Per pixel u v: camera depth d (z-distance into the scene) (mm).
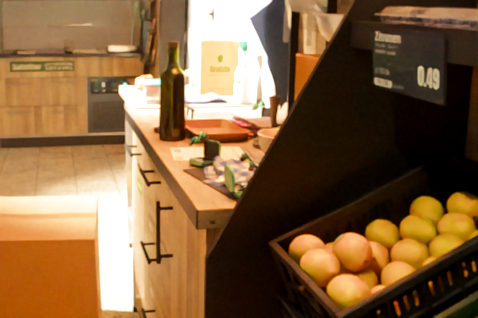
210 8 3516
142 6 6270
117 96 5826
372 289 934
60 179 4690
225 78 2930
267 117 2047
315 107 1141
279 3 2162
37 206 2377
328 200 1190
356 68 1146
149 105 2587
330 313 863
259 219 1160
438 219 1090
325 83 1136
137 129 2015
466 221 1009
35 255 2035
